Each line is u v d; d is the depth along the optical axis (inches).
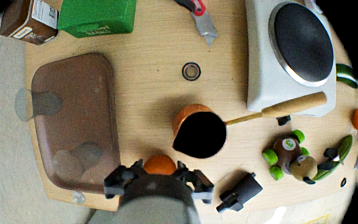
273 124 9.91
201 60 9.60
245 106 9.90
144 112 10.74
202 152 8.17
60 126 11.57
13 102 10.52
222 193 11.44
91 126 11.25
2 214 7.98
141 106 10.67
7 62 9.12
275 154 9.22
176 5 8.90
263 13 6.46
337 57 7.73
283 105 5.76
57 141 11.92
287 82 7.17
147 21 9.36
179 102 10.34
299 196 10.82
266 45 6.90
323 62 6.08
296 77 6.85
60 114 11.35
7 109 9.88
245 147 10.49
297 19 5.78
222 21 8.83
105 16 7.32
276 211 49.26
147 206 3.44
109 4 7.13
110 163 11.73
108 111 10.83
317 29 5.62
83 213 21.03
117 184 6.84
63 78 10.69
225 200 10.35
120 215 3.43
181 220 3.09
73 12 7.37
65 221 16.61
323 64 6.11
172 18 9.15
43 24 8.07
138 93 10.50
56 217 15.13
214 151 7.75
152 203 3.56
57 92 10.98
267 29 6.67
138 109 10.74
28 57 10.75
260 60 7.24
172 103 10.41
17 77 10.65
